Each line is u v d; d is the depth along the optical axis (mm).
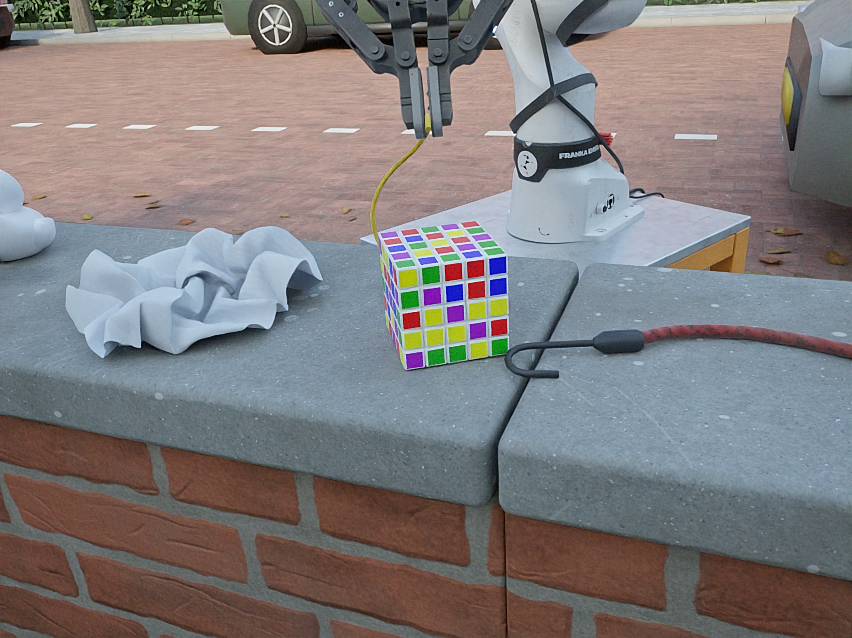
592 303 507
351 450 408
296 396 422
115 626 609
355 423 400
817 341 428
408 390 420
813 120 2126
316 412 409
